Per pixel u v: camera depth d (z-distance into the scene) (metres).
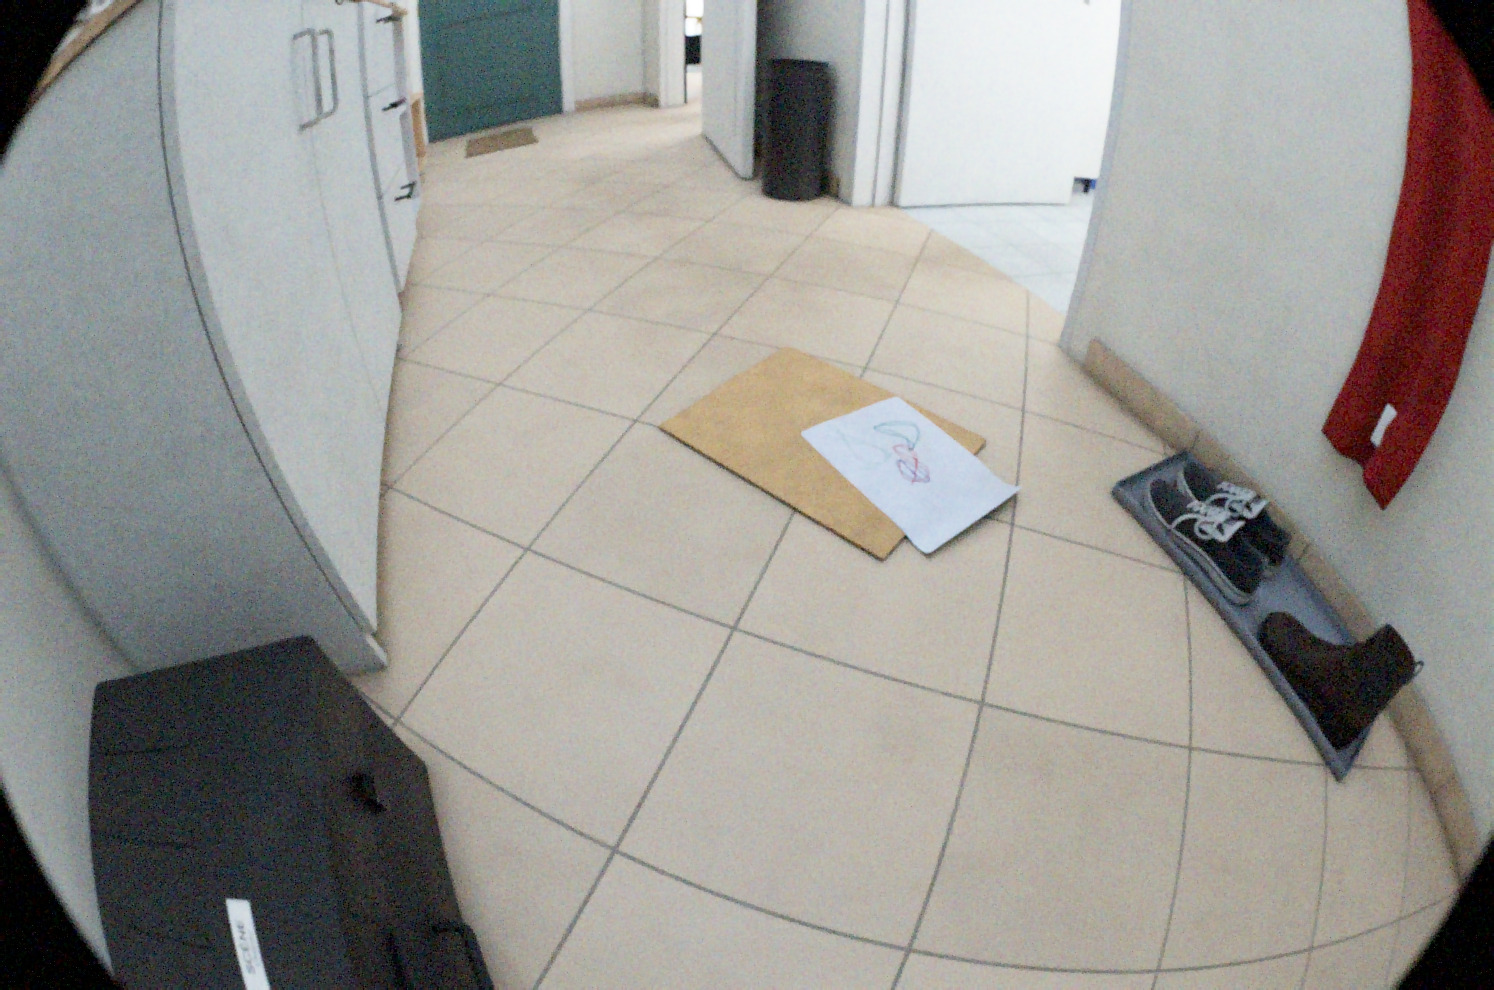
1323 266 0.603
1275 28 0.467
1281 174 0.617
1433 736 0.397
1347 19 0.304
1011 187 2.053
